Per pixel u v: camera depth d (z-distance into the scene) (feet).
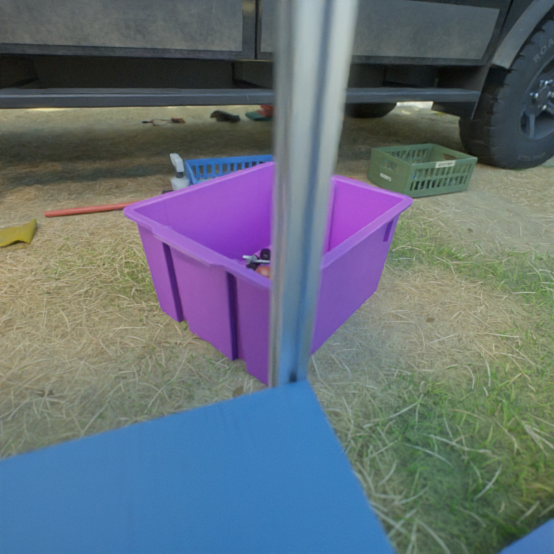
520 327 2.891
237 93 3.978
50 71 4.759
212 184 2.870
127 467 1.123
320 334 2.483
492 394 2.280
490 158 6.543
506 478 1.874
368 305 3.063
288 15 0.769
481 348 2.667
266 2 3.734
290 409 1.322
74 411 2.071
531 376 2.459
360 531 0.996
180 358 2.490
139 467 1.124
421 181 5.127
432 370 2.455
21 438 1.953
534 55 5.409
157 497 1.052
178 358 2.489
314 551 0.953
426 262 3.740
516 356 2.568
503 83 5.600
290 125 0.835
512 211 5.031
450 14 4.535
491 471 1.902
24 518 0.995
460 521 1.691
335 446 1.206
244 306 2.004
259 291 1.834
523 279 3.418
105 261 3.490
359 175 6.189
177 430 1.235
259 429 1.249
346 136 8.832
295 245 1.036
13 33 3.210
